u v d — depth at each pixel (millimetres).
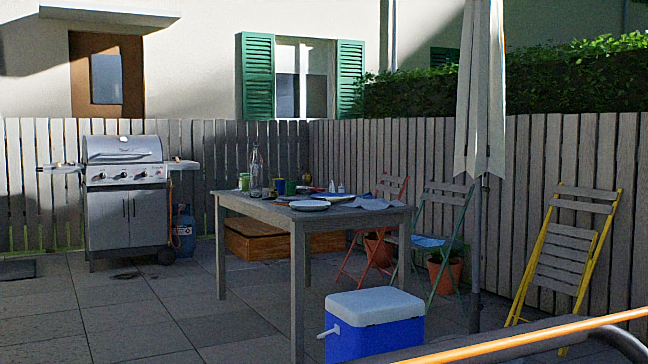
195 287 4171
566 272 3064
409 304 2436
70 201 5306
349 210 2945
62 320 3463
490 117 2641
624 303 2999
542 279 3181
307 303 3793
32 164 5136
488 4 2605
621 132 2970
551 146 3377
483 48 2612
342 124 5647
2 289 4122
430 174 4426
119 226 4636
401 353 477
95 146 4559
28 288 4147
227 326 3358
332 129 5842
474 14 2632
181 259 5050
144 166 4645
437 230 4378
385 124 4957
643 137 2865
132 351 2983
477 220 2762
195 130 5775
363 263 4903
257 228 5260
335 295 2548
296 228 2747
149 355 2931
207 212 5909
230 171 5980
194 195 5832
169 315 3555
